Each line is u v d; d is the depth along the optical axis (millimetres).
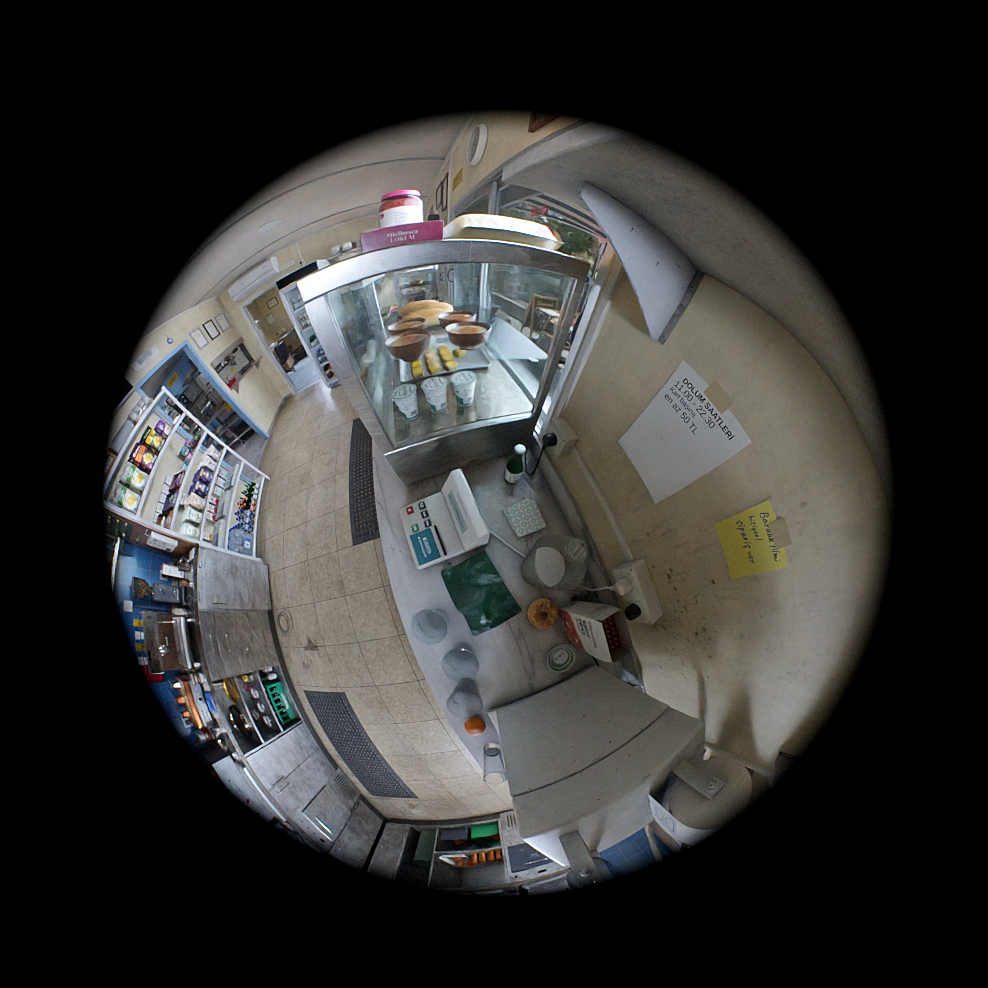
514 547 583
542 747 188
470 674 423
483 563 524
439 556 511
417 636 451
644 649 367
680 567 262
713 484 180
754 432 100
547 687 417
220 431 1084
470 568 521
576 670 442
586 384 366
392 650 1085
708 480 187
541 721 271
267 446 1624
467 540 499
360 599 1200
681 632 253
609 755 115
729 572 162
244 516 1017
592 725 204
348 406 1962
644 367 222
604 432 376
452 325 320
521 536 581
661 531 299
